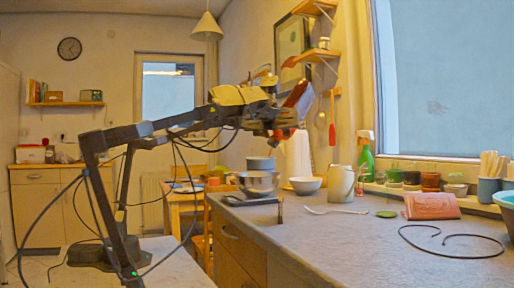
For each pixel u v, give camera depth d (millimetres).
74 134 2893
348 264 529
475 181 820
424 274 453
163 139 984
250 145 2506
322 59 1364
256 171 1247
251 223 840
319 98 1492
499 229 620
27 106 2703
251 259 872
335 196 1059
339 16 1363
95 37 2953
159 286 808
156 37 3196
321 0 1333
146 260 978
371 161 1227
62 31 2818
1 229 2113
